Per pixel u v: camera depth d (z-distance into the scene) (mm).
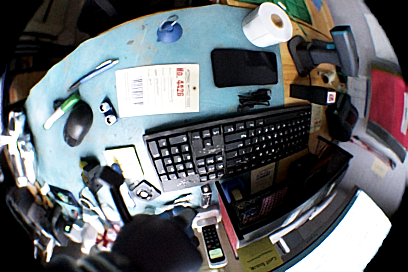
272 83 229
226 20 172
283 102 263
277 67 227
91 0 190
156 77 192
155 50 175
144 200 278
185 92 213
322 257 85
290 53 214
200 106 229
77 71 145
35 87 99
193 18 163
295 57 214
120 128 211
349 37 59
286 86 251
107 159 219
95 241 222
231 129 238
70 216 269
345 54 90
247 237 171
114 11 147
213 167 256
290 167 351
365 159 258
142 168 252
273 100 255
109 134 210
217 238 271
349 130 244
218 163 256
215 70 202
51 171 191
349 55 83
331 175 193
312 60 186
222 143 247
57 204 223
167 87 203
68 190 228
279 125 260
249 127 245
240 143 251
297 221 202
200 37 181
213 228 302
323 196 203
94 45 137
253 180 337
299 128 279
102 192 255
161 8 647
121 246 55
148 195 278
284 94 258
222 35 185
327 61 152
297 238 200
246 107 240
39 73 311
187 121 235
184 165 253
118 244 57
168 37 166
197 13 159
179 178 253
